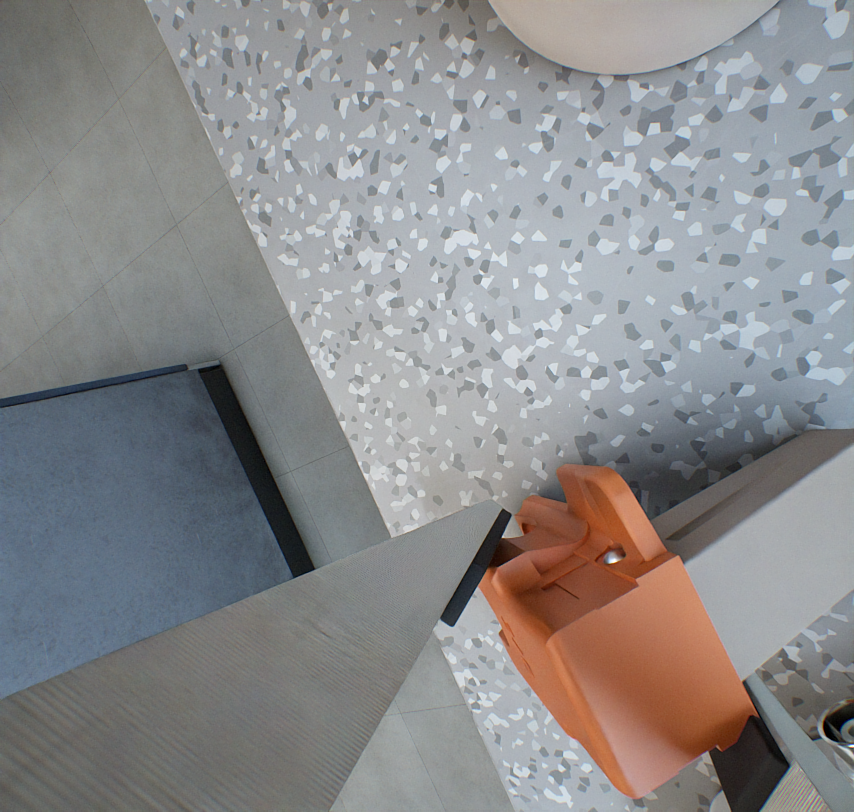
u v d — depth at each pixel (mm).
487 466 129
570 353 116
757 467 96
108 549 1009
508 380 123
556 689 77
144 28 1257
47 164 1474
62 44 1362
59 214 1496
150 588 1045
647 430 113
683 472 112
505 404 124
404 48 117
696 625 72
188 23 137
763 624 78
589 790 136
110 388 1117
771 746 66
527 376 121
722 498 90
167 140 1299
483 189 116
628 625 70
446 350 127
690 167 100
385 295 131
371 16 118
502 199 115
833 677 109
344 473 1296
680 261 104
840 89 90
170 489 1145
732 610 77
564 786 139
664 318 107
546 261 114
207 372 1335
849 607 105
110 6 1281
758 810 65
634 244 107
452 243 121
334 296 136
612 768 70
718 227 101
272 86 131
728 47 95
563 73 106
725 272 102
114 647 962
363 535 1311
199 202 1299
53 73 1394
